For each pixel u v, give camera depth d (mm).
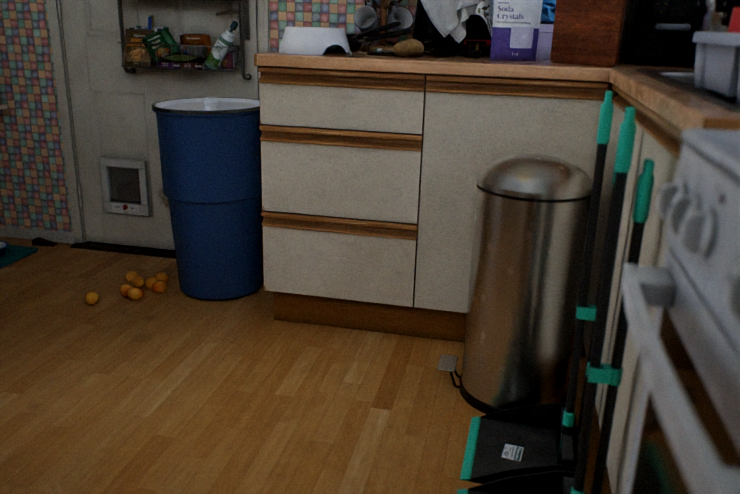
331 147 2097
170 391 1907
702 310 660
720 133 761
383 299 2215
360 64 1982
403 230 2139
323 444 1691
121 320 2336
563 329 1768
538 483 1501
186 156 2312
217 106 2442
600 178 1422
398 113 2022
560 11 2014
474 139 1998
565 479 1452
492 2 2186
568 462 1519
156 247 3010
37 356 2077
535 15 2072
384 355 2149
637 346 667
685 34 2005
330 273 2227
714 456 460
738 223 574
